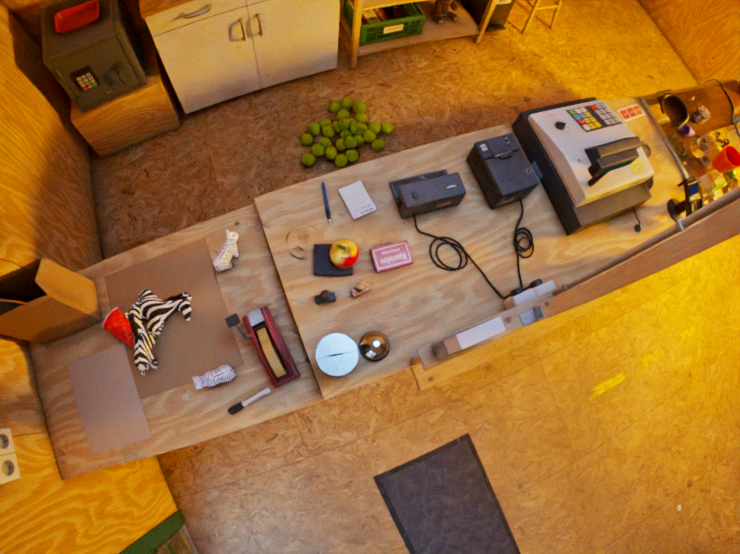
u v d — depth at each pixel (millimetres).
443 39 2710
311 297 1276
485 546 1914
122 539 1248
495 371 2168
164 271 1293
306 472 1960
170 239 1321
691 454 2122
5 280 955
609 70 2822
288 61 2255
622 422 2147
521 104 2622
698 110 1566
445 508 1959
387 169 1404
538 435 2098
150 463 1789
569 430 2116
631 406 2175
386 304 1290
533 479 2033
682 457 2114
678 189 1519
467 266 1343
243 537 1837
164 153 2318
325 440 2010
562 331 2255
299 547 1852
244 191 2299
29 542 875
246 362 1248
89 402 1158
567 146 1295
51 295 959
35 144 1575
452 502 1969
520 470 2042
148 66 1992
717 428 2178
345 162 2337
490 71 2671
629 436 2128
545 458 2067
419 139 2475
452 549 1901
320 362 1094
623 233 1432
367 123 2473
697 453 2126
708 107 1657
